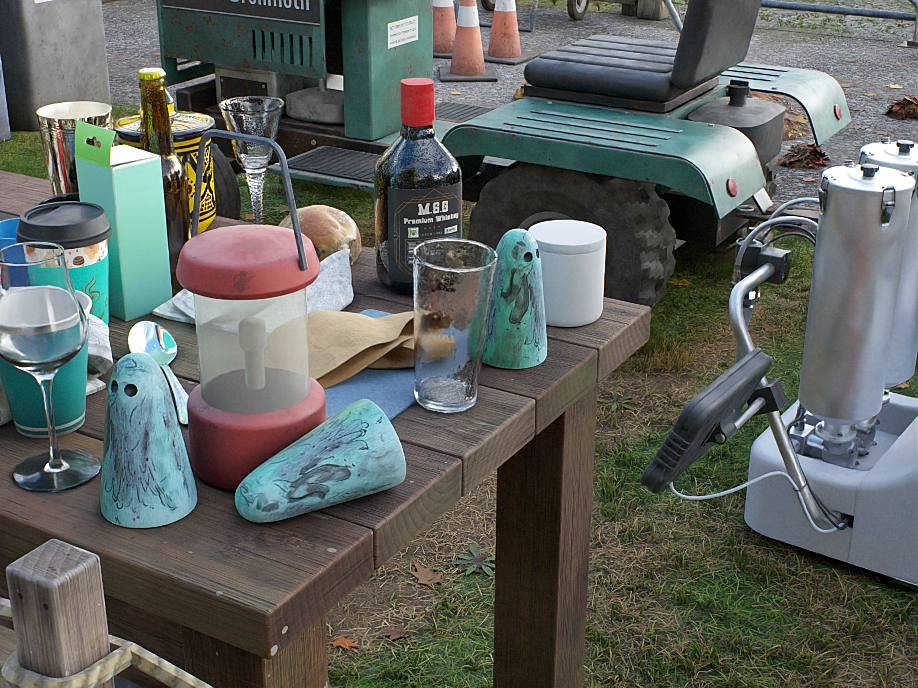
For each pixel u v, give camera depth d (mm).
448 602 2425
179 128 1585
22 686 876
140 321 1399
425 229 1433
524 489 1463
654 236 3257
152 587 979
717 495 2401
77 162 1371
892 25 7638
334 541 1009
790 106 5566
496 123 3309
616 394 3214
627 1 7882
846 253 2363
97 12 5602
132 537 1013
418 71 4049
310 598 967
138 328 1335
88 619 884
